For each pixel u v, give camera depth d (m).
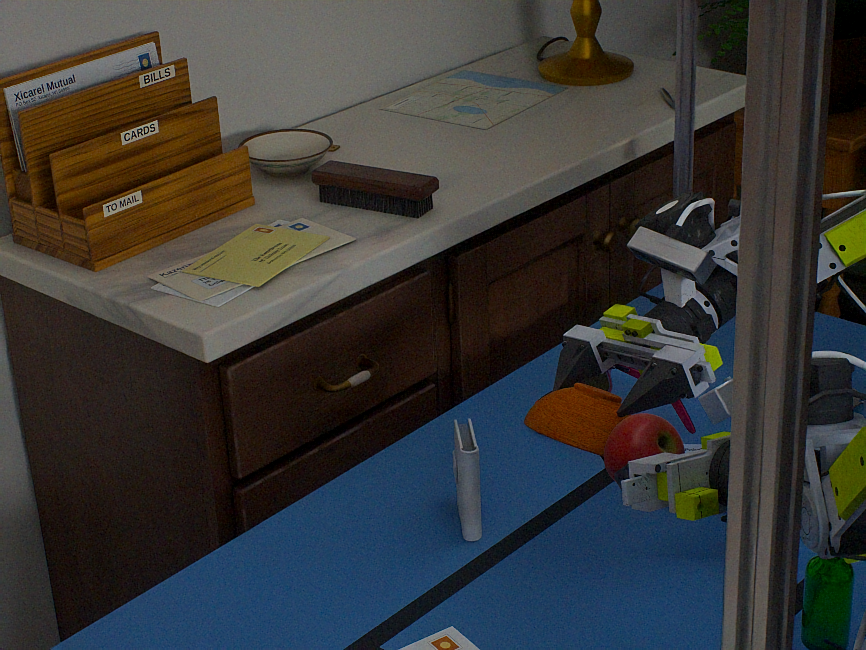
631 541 1.684
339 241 2.017
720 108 2.491
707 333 1.608
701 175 2.548
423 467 1.836
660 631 1.544
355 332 2.017
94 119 2.045
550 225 2.266
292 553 1.690
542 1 2.823
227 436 1.919
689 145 2.187
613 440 1.427
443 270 2.149
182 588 1.642
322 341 1.976
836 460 1.128
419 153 2.308
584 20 2.565
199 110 2.108
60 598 2.309
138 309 1.878
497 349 2.262
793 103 0.504
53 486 2.204
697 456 1.341
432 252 2.064
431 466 1.837
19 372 2.156
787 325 0.537
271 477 1.973
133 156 2.042
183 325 1.830
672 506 1.321
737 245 1.585
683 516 1.315
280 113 2.427
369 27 2.520
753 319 0.545
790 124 0.508
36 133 1.982
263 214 2.123
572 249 2.335
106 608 2.224
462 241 2.106
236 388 1.887
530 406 1.954
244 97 2.365
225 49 2.313
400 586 1.629
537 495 1.772
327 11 2.443
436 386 2.204
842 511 1.125
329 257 1.985
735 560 0.588
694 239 1.621
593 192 2.323
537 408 1.578
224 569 1.669
